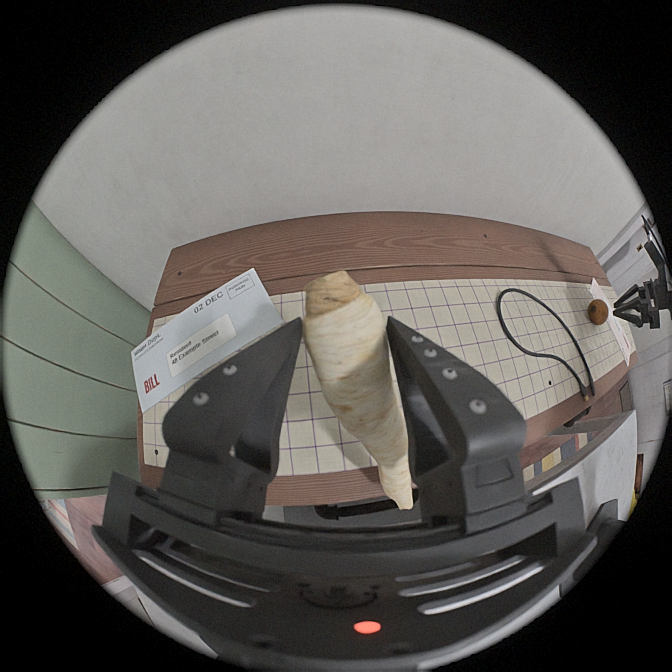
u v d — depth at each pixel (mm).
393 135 207
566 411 208
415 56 90
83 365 245
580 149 119
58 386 172
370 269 291
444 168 254
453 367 64
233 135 178
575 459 175
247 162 222
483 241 319
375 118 183
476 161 231
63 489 110
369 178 277
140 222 246
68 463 147
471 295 275
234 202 280
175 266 306
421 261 296
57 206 107
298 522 561
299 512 575
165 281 295
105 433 270
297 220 330
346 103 162
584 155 125
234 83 110
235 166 223
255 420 82
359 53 94
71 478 140
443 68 98
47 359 152
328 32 65
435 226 327
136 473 323
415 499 258
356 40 76
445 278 286
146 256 319
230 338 251
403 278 285
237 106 141
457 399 51
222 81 102
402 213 337
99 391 281
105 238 233
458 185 282
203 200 259
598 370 225
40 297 131
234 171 230
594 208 230
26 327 101
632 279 502
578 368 230
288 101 151
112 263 293
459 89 123
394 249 304
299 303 270
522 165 213
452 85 120
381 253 301
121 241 259
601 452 153
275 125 180
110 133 84
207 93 110
